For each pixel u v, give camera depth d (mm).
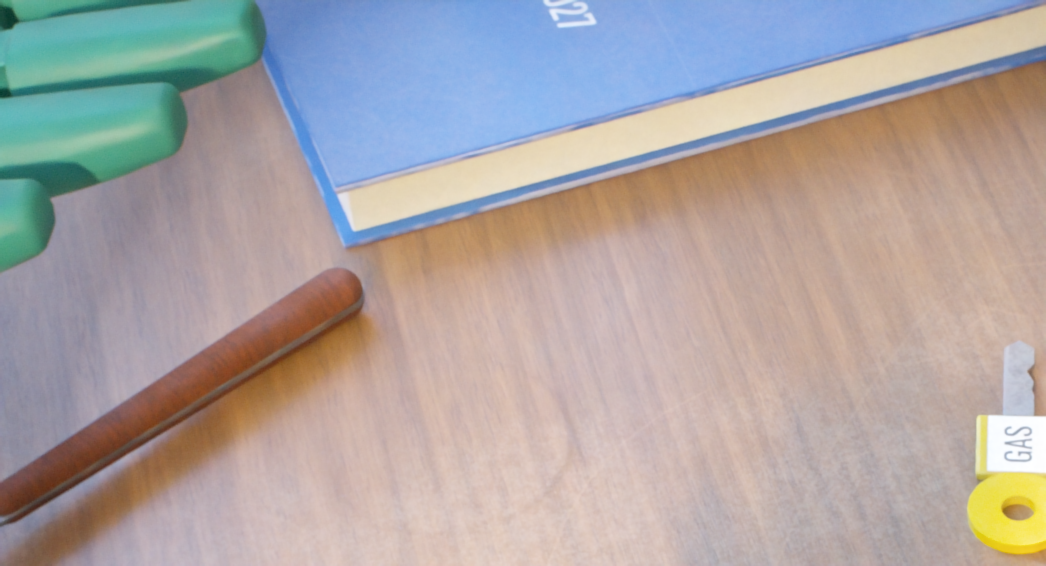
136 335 798
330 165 810
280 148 850
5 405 781
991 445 756
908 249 813
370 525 747
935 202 826
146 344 795
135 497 756
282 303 783
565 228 823
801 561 735
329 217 829
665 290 804
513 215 827
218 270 815
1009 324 791
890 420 768
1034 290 800
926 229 818
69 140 358
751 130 847
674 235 820
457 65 838
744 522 744
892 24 845
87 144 358
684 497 751
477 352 790
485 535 744
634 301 802
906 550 736
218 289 810
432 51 843
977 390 774
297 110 859
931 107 855
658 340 791
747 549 738
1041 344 786
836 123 851
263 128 857
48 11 390
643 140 837
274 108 863
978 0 852
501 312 800
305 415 775
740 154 843
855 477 754
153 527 749
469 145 814
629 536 742
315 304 784
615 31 847
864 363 782
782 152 843
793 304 799
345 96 830
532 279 809
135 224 829
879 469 756
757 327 793
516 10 855
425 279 810
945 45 855
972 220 820
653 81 831
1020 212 822
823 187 832
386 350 791
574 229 823
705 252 814
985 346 786
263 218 829
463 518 748
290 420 774
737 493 751
